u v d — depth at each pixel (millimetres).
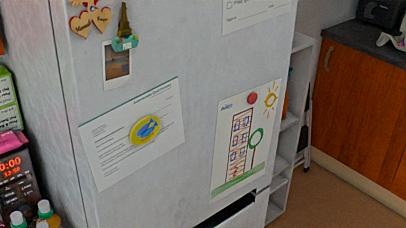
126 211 869
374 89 2178
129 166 816
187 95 837
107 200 818
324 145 2585
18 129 965
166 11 710
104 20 629
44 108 825
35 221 1036
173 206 971
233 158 1047
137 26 685
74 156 794
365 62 2162
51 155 909
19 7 736
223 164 1029
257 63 942
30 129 977
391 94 2110
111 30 655
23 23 748
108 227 854
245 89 955
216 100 904
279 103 1077
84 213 877
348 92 2312
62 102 727
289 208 2422
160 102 796
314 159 2773
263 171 1178
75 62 638
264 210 1294
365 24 2368
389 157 2250
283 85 1053
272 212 2286
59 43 646
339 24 2346
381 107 2183
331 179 2636
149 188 886
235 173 1084
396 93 2086
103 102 708
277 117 1101
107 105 716
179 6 724
